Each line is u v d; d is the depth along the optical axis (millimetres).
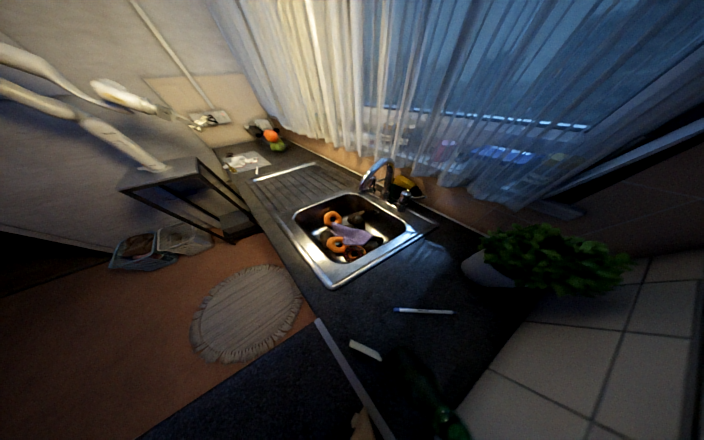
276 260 1396
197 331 1021
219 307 1125
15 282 1355
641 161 265
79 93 584
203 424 240
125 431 743
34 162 857
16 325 1104
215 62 922
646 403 137
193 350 955
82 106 808
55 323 1102
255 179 813
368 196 653
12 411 806
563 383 185
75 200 1047
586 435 143
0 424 776
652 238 253
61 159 896
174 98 939
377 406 245
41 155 852
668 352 155
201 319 1072
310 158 982
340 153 808
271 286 1220
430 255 437
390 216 577
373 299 360
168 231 1534
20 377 901
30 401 829
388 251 450
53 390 856
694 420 120
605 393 157
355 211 777
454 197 475
